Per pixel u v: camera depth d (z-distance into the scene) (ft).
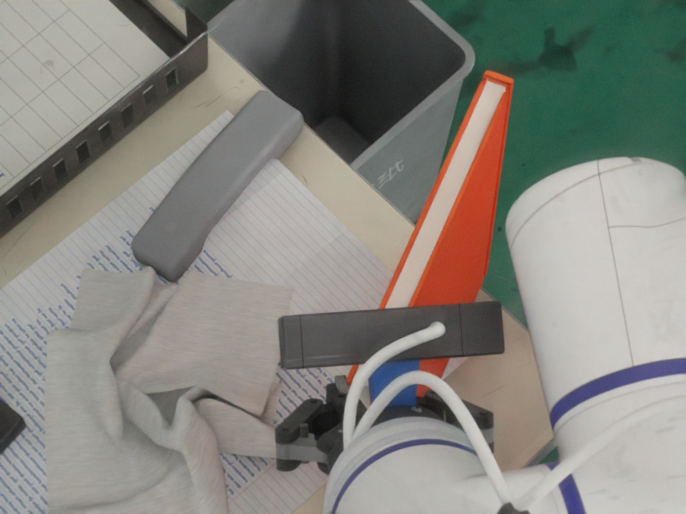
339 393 4.006
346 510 3.349
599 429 3.250
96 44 5.599
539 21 8.489
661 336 3.268
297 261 5.336
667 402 2.984
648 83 8.362
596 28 8.472
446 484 3.228
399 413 3.662
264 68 7.597
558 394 3.337
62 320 5.271
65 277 5.322
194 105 5.534
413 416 3.652
